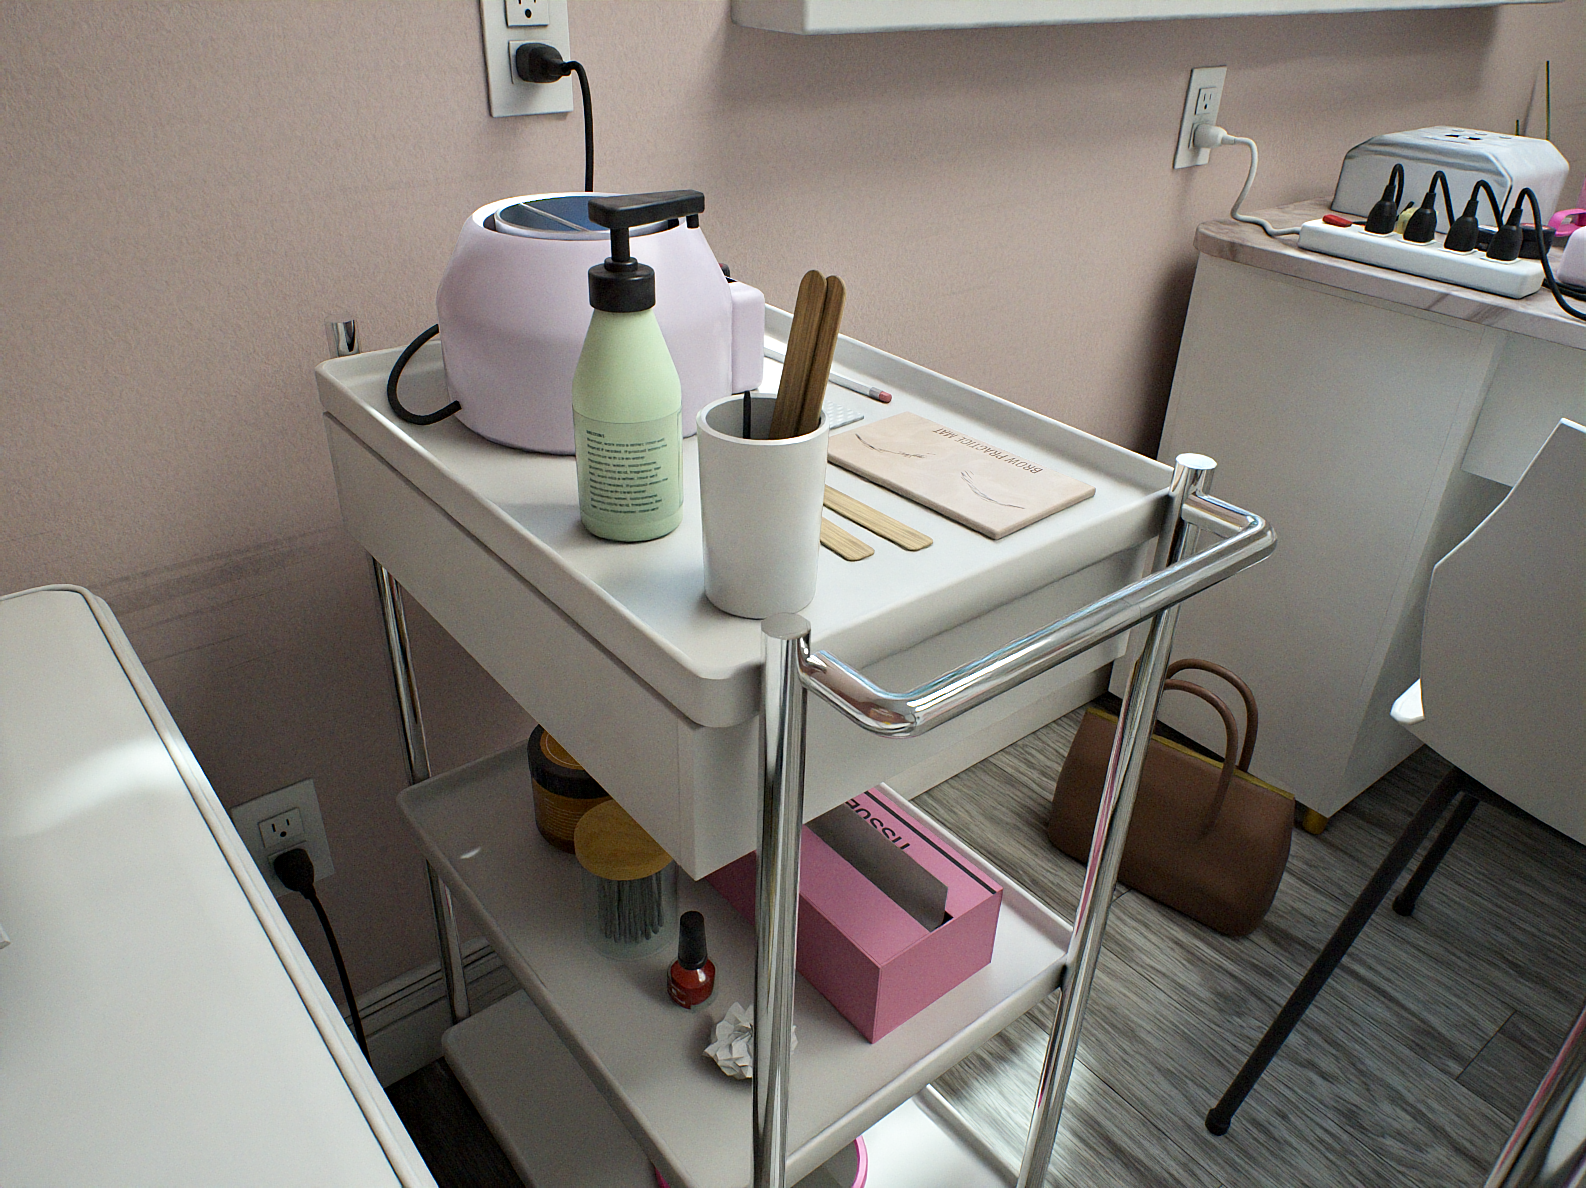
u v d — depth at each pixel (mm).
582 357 567
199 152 764
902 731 440
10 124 696
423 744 961
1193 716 1693
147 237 766
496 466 678
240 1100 435
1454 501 1351
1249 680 1598
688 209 555
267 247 815
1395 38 1634
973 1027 773
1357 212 1523
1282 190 1615
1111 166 1360
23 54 686
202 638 905
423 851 927
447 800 978
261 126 781
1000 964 843
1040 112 1247
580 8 884
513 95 875
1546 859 1583
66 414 780
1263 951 1426
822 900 790
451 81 847
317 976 510
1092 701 1870
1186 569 537
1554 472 796
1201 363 1507
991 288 1316
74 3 691
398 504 706
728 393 747
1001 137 1226
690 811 514
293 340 853
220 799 973
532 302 650
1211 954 1419
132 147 740
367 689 1019
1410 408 1316
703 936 777
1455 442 1289
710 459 507
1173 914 1474
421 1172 428
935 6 976
